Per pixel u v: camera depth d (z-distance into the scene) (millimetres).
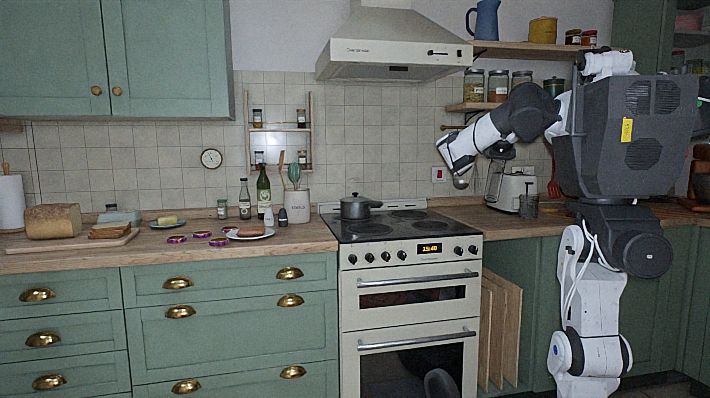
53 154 1680
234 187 1867
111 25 1393
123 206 1771
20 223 1602
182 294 1330
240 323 1397
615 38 2174
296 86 1863
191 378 1380
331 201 1982
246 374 1421
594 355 1080
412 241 1471
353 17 1566
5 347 1239
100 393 1317
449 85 2032
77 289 1262
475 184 2148
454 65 1545
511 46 1835
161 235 1505
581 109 1005
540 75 2154
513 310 1724
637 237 891
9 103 1359
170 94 1474
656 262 890
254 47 1809
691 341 1824
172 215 1817
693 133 1023
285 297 1405
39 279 1226
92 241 1347
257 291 1386
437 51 1518
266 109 1848
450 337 1491
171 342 1352
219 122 1810
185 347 1365
